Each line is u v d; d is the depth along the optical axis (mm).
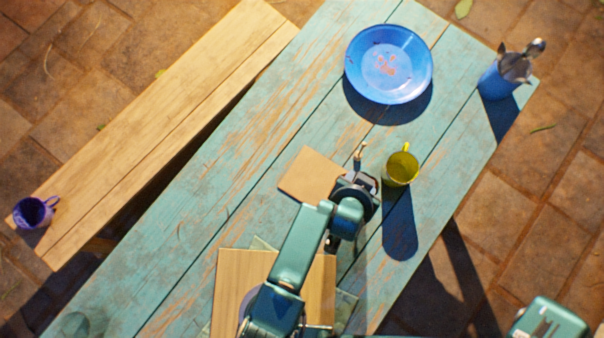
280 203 997
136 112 1358
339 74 1081
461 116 1057
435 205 1000
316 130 1043
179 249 968
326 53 1095
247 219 987
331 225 570
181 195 999
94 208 1280
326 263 954
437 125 1049
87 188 1296
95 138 1335
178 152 1335
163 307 937
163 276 953
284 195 1002
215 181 1008
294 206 996
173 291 945
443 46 1104
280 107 1057
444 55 1097
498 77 976
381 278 958
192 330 926
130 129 1344
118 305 937
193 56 1410
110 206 1282
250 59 1409
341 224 565
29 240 1255
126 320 929
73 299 939
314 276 947
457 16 1942
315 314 927
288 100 1062
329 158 1026
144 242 971
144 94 1374
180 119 1354
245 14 1451
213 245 971
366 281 956
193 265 960
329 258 957
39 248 1250
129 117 1354
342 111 1056
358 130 1044
